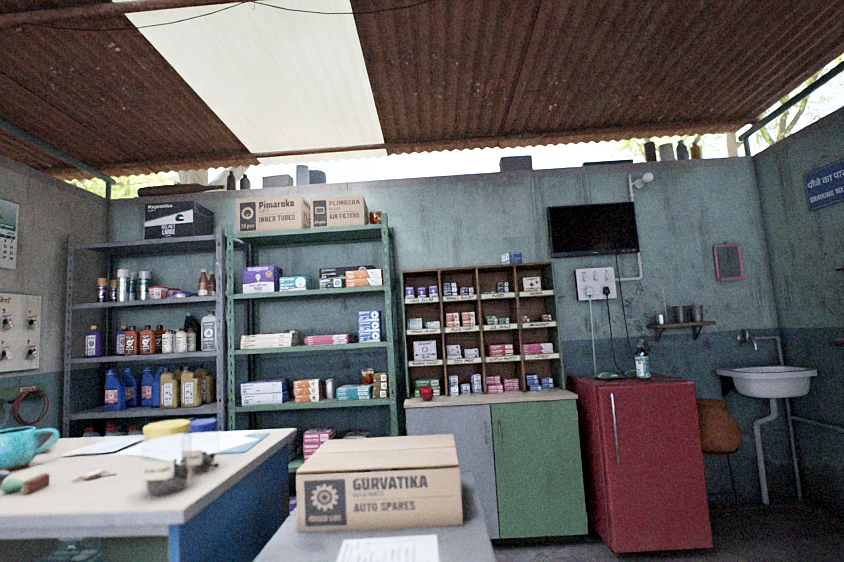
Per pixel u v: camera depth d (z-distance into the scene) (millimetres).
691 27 1935
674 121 2769
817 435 2407
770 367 2542
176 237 2479
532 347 2535
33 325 2263
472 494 1062
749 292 2677
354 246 2802
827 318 2305
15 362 2150
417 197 2823
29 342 2234
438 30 1879
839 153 2176
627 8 1800
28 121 2357
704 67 2223
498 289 2576
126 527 709
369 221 2817
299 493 918
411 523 903
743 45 2060
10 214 2179
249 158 2839
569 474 2202
